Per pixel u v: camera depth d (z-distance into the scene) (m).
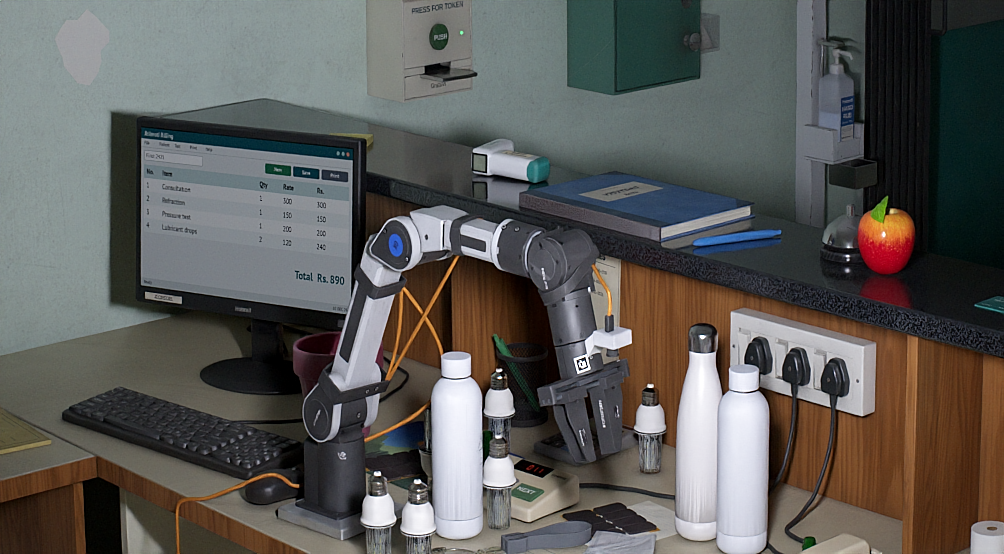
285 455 3.680
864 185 5.450
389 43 4.721
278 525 3.447
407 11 4.695
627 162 5.288
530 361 3.845
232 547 3.896
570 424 3.122
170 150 4.108
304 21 4.671
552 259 3.113
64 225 4.343
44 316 4.329
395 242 3.285
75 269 4.366
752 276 3.357
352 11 4.747
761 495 3.294
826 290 3.259
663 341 3.755
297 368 3.783
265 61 4.616
